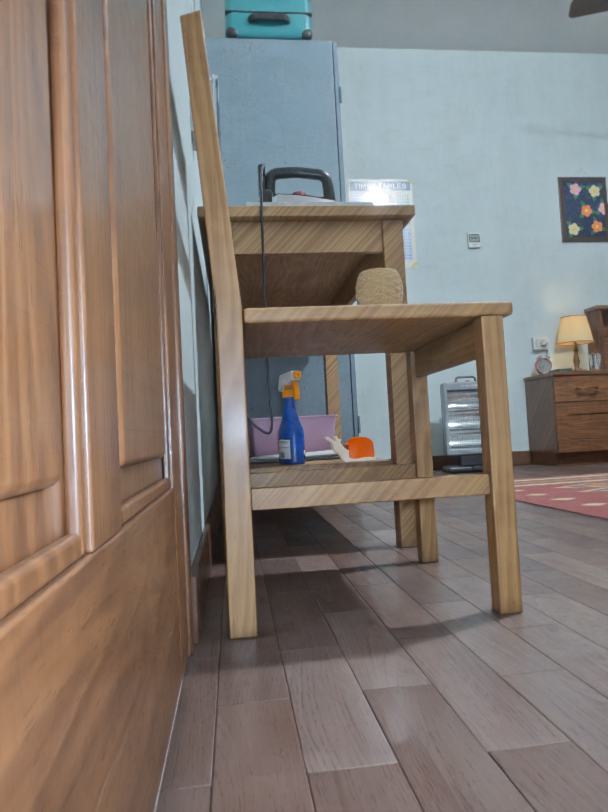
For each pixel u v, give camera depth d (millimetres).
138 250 539
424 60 4216
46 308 257
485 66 4267
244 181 2691
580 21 4012
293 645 830
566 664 716
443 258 4156
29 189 242
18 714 194
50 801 221
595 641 785
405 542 1468
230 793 492
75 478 296
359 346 1205
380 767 518
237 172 2689
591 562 1219
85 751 271
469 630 853
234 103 2704
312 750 552
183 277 1066
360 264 1871
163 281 726
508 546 921
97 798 289
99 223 358
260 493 889
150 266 621
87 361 312
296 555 1447
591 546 1370
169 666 591
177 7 1265
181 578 750
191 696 682
